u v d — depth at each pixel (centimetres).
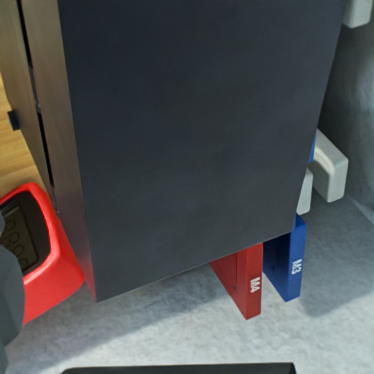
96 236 19.2
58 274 38.3
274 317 47.8
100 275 20.7
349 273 50.2
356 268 50.5
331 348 45.8
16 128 27.6
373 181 51.3
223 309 48.6
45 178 24.6
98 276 20.7
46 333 48.1
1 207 42.2
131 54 15.0
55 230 39.0
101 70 15.0
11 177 42.1
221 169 19.6
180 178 19.0
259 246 38.1
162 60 15.6
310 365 44.9
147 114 16.6
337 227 53.6
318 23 17.0
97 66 14.9
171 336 47.2
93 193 17.8
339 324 47.1
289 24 16.6
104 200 18.2
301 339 46.4
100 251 19.8
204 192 20.0
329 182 47.9
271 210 22.4
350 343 45.9
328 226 53.7
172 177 18.8
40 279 37.9
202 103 17.2
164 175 18.6
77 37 14.1
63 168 19.5
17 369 46.1
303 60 17.8
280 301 48.8
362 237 52.7
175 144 17.9
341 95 51.3
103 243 19.6
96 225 18.8
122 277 21.3
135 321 48.3
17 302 7.6
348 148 53.1
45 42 15.9
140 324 48.1
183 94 16.7
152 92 16.2
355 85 49.0
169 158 18.2
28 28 17.6
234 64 16.7
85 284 51.1
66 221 22.7
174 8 14.7
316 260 51.3
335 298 48.7
